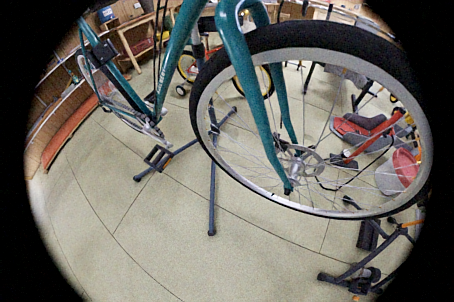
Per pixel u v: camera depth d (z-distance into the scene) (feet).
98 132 3.990
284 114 0.934
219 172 2.972
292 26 0.355
